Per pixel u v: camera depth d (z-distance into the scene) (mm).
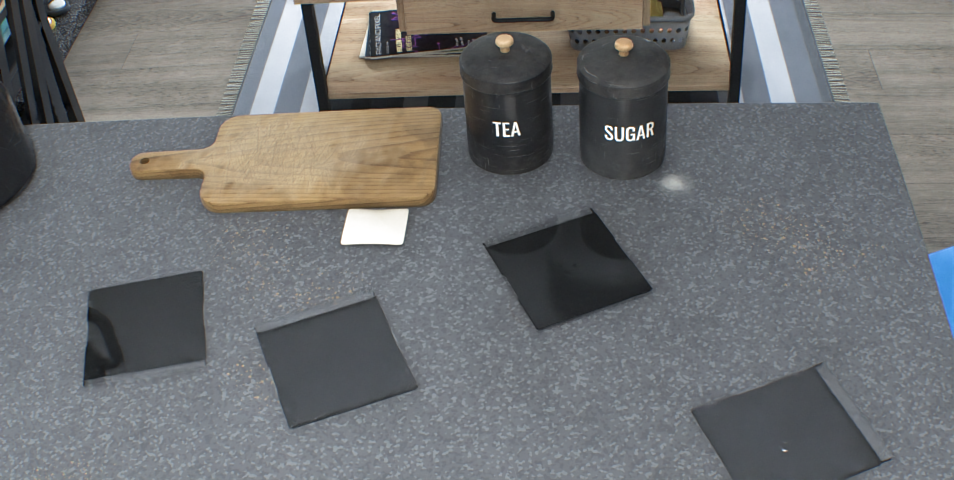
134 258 1290
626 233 1265
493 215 1300
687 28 2840
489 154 1334
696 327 1160
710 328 1158
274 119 1431
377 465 1066
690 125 1393
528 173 1348
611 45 1288
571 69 2839
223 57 3254
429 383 1132
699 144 1366
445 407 1110
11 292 1264
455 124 1423
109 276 1271
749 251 1232
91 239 1318
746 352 1132
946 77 2978
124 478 1070
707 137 1375
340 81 2868
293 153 1379
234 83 3156
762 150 1351
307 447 1085
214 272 1265
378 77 2868
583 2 2620
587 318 1180
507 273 1226
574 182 1331
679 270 1219
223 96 3116
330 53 3215
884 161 1324
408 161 1353
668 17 2797
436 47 2919
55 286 1266
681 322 1167
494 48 1296
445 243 1273
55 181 1402
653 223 1274
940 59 3038
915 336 1129
